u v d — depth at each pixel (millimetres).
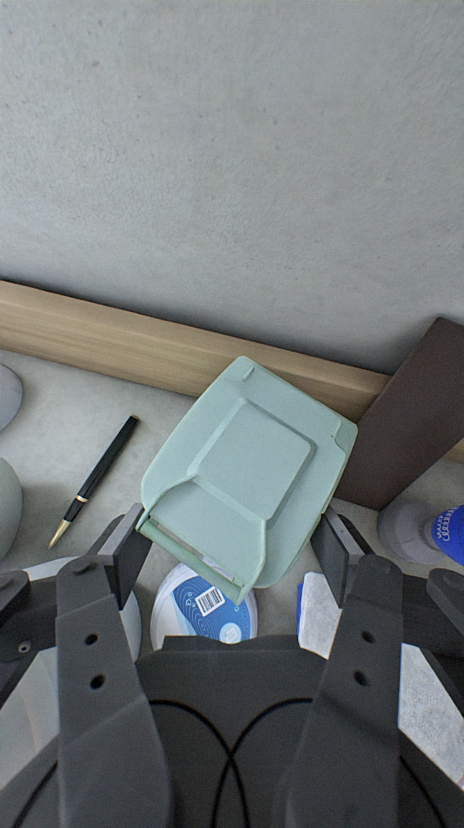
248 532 102
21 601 71
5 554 204
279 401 120
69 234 155
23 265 189
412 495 254
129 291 189
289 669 54
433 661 74
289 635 62
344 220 115
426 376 164
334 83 80
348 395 195
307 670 53
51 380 263
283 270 145
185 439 112
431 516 208
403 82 77
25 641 71
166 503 103
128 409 260
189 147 104
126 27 79
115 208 134
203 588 193
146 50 82
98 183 124
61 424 250
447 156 89
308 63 78
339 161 97
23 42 86
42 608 71
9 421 247
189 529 101
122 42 82
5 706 82
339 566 92
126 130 103
